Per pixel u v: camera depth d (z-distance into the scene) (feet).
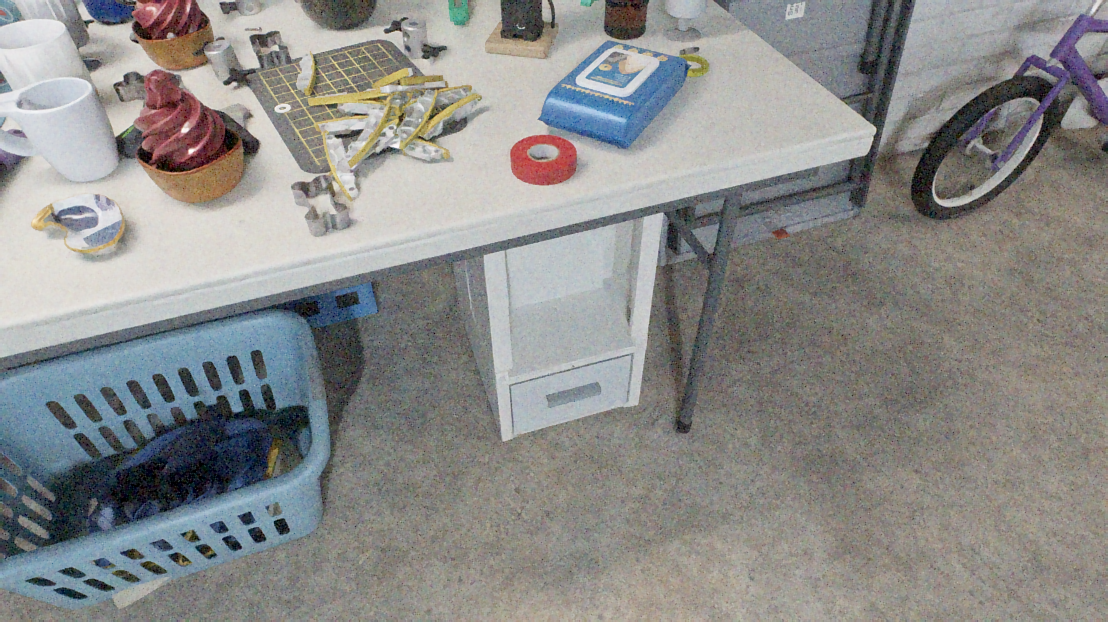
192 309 2.398
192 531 4.087
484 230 2.607
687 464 4.646
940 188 6.763
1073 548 4.247
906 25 5.276
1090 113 6.402
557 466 4.636
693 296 5.745
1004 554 4.219
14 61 2.746
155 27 3.194
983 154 5.958
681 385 5.105
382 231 2.510
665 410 4.950
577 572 4.139
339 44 3.531
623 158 2.828
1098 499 4.473
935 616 3.966
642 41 3.552
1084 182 6.819
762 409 4.955
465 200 2.636
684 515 4.391
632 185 2.716
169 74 2.399
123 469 4.224
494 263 3.618
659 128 2.984
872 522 4.359
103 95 3.175
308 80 3.217
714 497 4.478
